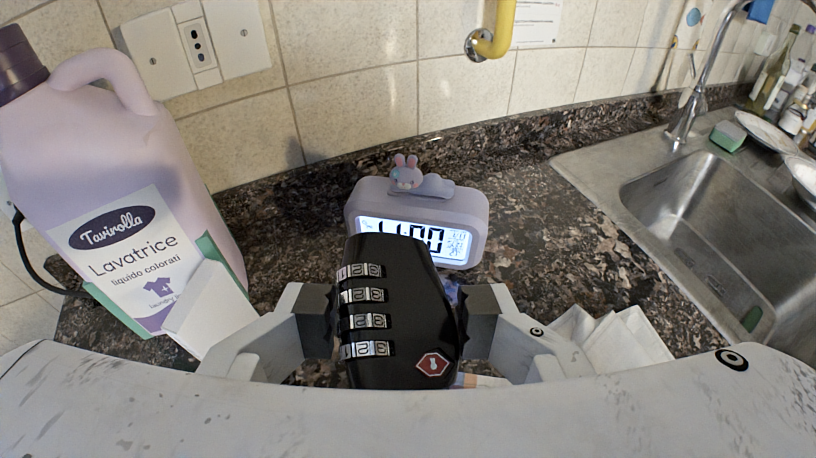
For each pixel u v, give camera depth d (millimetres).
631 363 232
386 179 311
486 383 247
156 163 184
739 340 237
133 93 169
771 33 654
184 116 284
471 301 90
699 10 459
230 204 354
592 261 330
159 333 272
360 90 350
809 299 337
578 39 412
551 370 64
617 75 497
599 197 398
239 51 244
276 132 342
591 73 469
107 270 203
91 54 141
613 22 411
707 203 533
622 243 345
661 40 478
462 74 386
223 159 334
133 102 172
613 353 241
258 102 310
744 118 593
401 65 348
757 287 449
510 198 405
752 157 499
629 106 543
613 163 455
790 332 324
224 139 320
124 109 172
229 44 237
